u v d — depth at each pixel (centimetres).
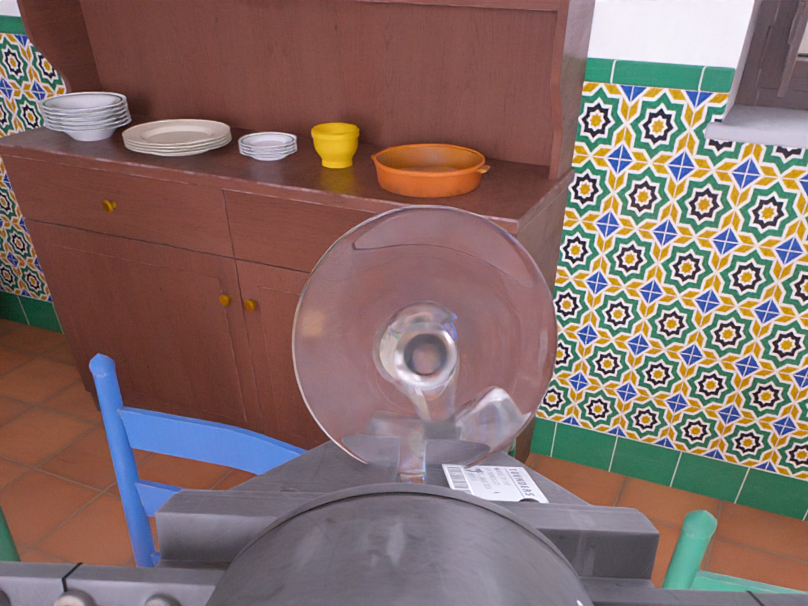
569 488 222.2
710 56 152.6
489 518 8.1
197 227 183.3
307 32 181.1
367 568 6.3
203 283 193.7
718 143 161.0
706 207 170.0
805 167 157.0
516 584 6.6
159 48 200.6
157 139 184.7
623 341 199.6
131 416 88.5
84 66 209.0
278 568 6.9
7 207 268.1
